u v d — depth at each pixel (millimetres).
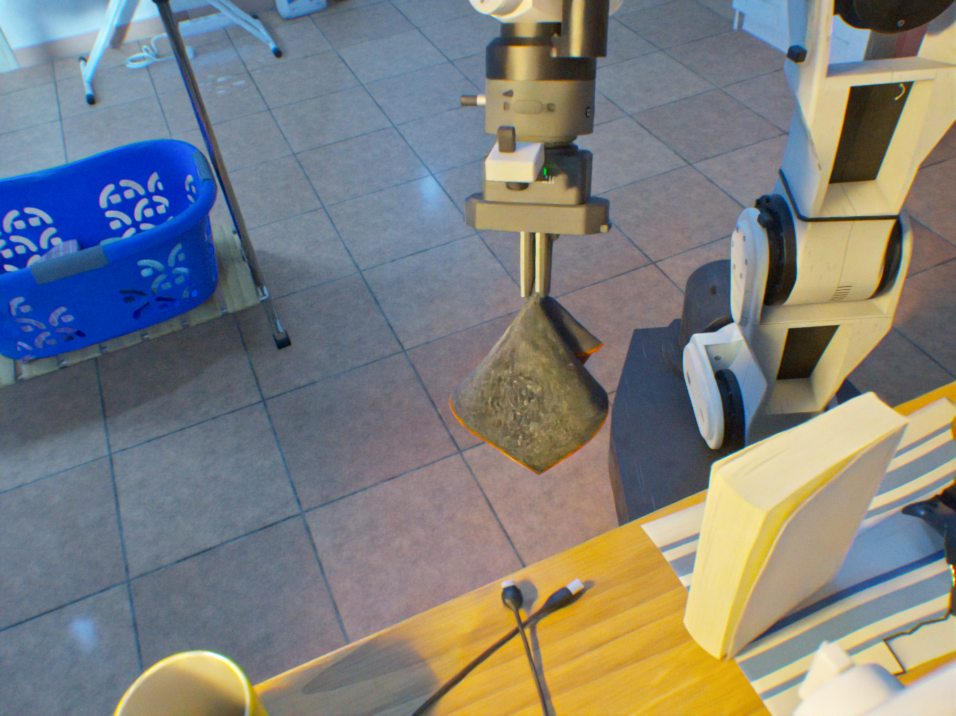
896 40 2403
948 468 644
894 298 1017
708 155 2343
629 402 1478
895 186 906
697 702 532
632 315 1892
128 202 1900
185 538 1551
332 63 2966
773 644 555
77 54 3203
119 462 1698
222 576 1485
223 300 2049
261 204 2345
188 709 516
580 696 541
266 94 2833
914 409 689
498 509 1541
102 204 2412
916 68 817
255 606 1437
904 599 570
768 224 973
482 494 1569
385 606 1417
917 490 632
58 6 3078
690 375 1362
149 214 2354
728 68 2704
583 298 1948
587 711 534
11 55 3107
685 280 1965
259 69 2979
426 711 542
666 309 1898
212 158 1749
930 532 606
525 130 628
